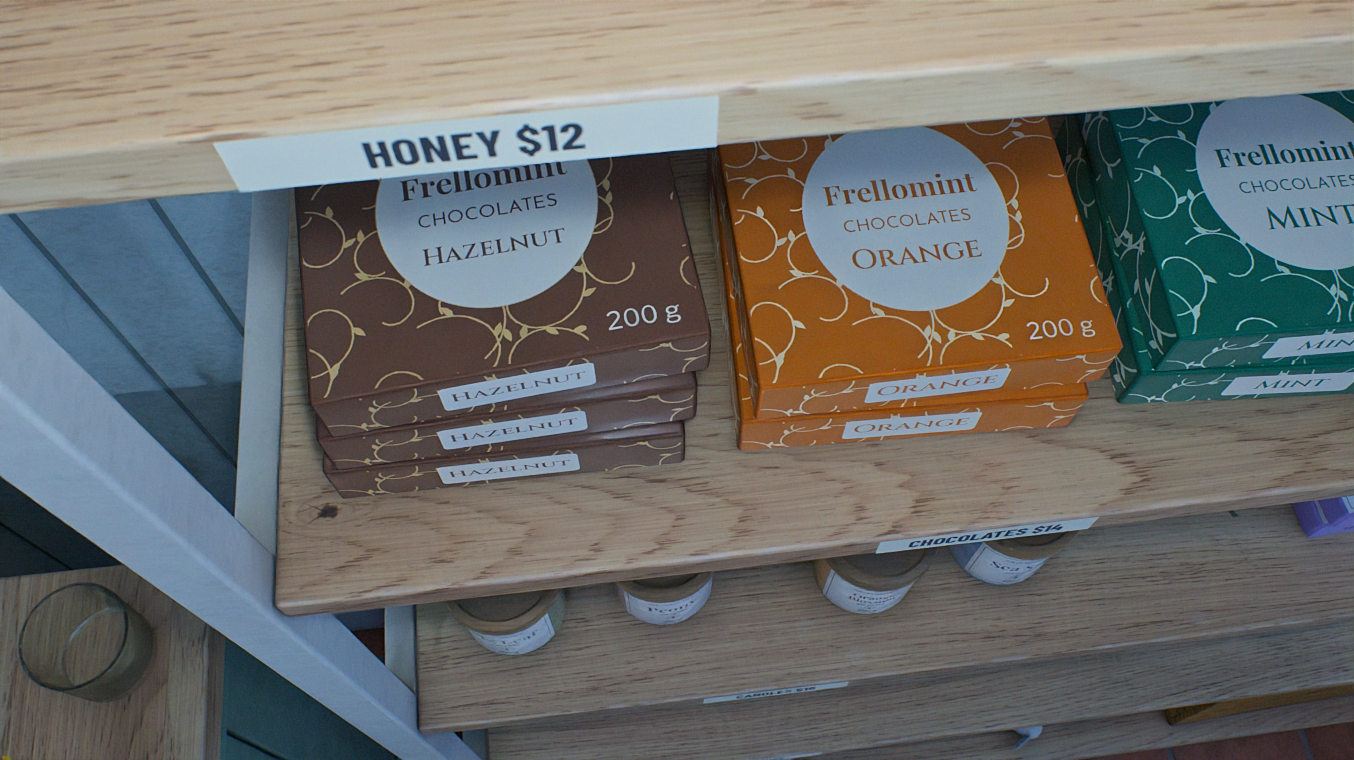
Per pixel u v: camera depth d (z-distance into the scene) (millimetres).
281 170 260
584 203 523
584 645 882
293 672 644
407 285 504
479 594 567
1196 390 585
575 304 500
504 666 875
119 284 890
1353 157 580
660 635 886
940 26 262
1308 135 586
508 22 262
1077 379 557
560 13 263
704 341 501
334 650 652
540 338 493
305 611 559
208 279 901
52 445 361
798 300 542
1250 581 906
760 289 544
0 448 358
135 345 974
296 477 577
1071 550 916
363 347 490
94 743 809
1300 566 911
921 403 557
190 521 459
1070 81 266
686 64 257
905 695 1221
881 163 577
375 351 490
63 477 383
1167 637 886
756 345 531
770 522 568
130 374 1015
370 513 569
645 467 580
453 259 510
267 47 259
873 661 877
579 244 513
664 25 262
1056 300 543
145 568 469
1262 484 578
